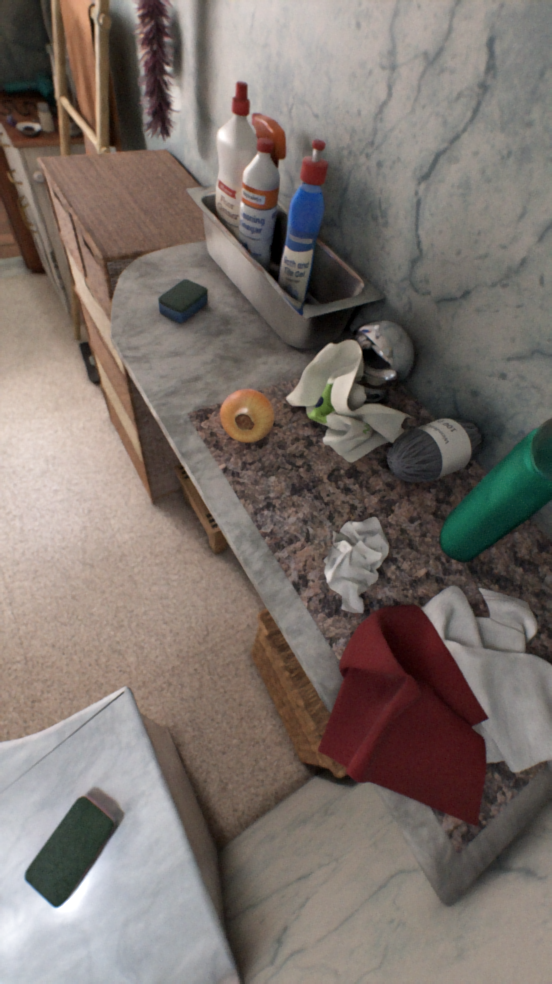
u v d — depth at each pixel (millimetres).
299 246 672
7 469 1741
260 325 808
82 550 1592
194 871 508
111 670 1381
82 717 579
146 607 1507
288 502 595
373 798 770
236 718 1350
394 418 625
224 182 786
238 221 818
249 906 663
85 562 1568
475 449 621
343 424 626
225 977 458
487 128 497
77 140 1688
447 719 449
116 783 544
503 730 452
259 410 593
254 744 1317
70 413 1943
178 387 691
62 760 550
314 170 589
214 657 1444
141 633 1456
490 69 473
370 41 581
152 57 938
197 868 512
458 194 554
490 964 294
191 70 980
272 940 520
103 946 464
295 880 646
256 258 815
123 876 497
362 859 572
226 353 752
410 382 752
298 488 610
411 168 598
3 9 1676
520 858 381
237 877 835
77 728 571
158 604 1518
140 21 914
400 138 596
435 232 602
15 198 2164
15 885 481
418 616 508
